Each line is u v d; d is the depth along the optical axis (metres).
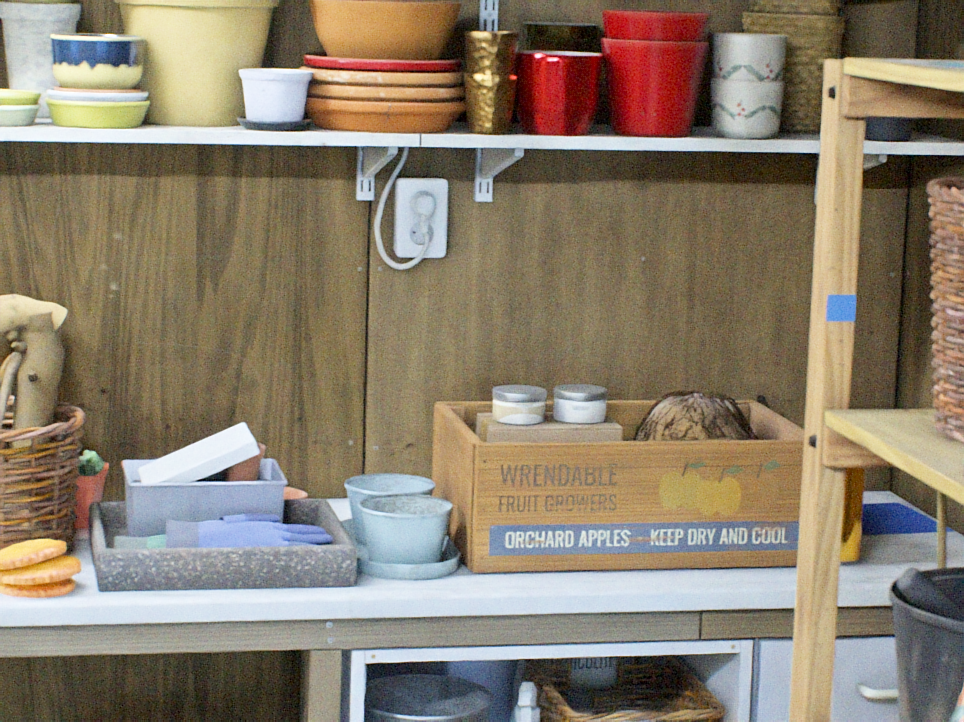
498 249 3.881
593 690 3.795
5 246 3.727
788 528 3.520
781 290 3.986
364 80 3.491
